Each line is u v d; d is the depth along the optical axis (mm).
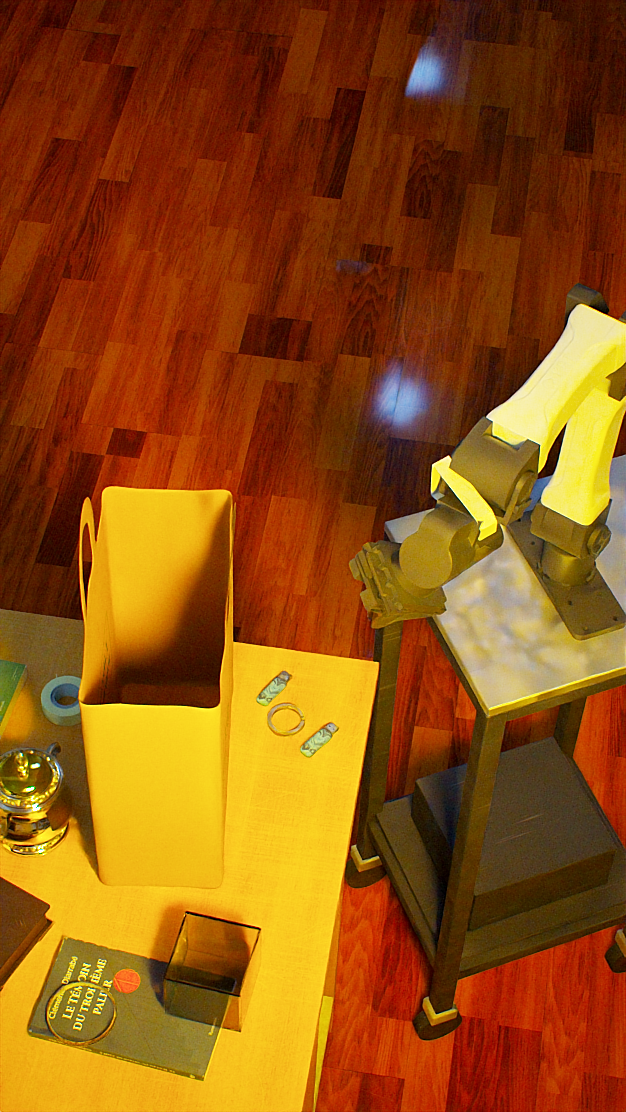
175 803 1875
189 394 3734
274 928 1978
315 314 3886
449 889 2575
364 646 3361
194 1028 1894
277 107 4305
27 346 3803
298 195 4117
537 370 1941
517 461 1876
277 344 3828
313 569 3467
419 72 4402
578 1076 2868
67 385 3739
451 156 4215
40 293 3900
